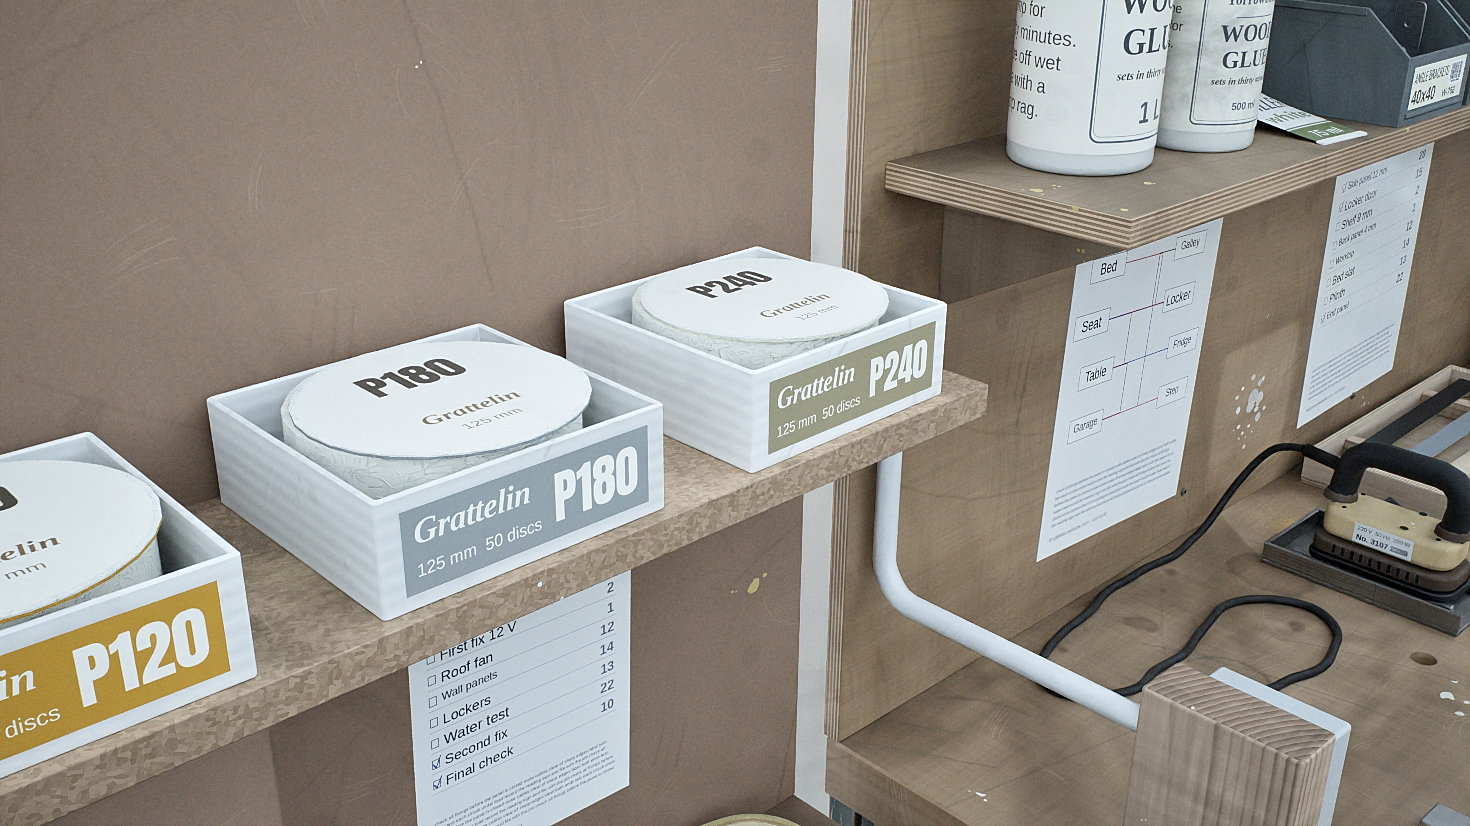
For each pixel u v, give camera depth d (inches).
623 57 28.74
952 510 41.55
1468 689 43.76
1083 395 44.68
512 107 27.29
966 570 43.03
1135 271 44.63
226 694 19.94
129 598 18.65
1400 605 47.49
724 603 35.92
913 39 34.38
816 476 27.31
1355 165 37.29
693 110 30.43
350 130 25.13
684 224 31.21
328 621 21.68
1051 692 43.28
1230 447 53.09
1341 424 59.78
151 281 23.48
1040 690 43.56
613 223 29.83
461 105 26.51
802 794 67.78
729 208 32.00
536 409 23.64
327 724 28.57
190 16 22.66
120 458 22.21
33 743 18.34
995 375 41.02
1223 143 35.80
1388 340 60.56
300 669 20.53
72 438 22.92
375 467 22.22
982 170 34.21
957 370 39.66
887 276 36.35
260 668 20.53
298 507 22.81
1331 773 33.26
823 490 62.04
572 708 33.24
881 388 28.35
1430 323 63.38
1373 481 54.55
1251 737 31.63
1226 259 48.54
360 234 25.86
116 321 23.28
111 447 23.85
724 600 35.88
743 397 25.95
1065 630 46.20
